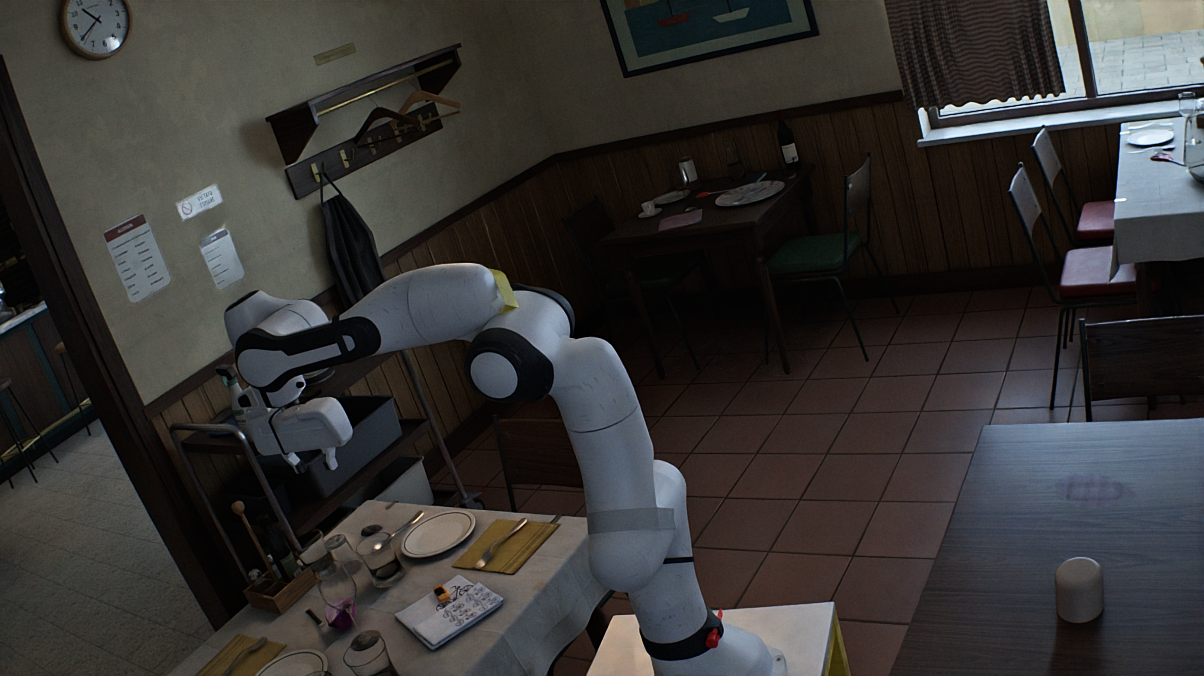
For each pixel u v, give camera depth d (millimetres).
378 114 3949
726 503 3487
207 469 3438
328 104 4023
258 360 1352
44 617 4197
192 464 3383
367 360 3557
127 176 3197
